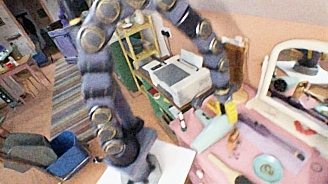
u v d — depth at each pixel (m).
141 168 0.512
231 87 0.444
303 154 0.541
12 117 2.749
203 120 0.728
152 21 1.592
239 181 0.516
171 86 0.965
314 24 0.492
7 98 2.793
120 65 2.099
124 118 0.514
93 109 0.332
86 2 5.142
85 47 0.265
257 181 0.520
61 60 4.625
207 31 0.333
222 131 0.636
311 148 0.551
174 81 0.996
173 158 0.640
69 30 0.327
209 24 0.334
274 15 0.575
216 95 0.449
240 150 0.622
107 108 0.342
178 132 0.765
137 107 2.159
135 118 0.555
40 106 2.805
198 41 0.352
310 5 0.411
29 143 1.255
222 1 0.680
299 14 0.482
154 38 1.649
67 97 2.804
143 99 2.261
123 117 0.511
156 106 1.881
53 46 6.535
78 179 1.509
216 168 0.591
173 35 1.383
